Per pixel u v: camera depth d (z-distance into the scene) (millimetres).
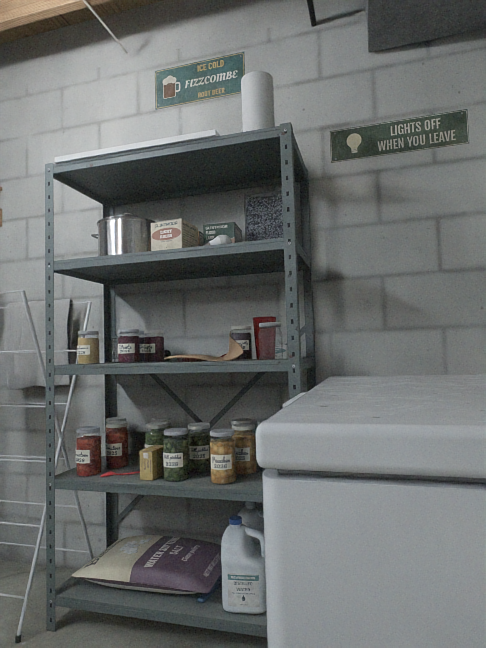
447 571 473
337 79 1761
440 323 1616
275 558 526
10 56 2216
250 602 1388
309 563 513
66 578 1899
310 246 1735
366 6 1631
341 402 729
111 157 1563
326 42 1780
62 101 2117
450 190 1627
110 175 1718
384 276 1676
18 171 2169
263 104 1481
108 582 1541
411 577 482
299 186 1782
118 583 1531
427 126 1658
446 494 477
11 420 2111
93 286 2022
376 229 1693
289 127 1387
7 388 2126
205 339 1862
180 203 1923
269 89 1499
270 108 1496
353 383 1123
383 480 510
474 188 1606
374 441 499
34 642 1478
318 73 1783
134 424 1933
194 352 1873
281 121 1816
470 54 1630
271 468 535
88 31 2095
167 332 1911
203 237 1748
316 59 1788
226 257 1584
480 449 470
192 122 1925
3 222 2179
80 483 1535
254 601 1387
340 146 1743
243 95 1512
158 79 1979
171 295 1914
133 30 2028
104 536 1948
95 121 2061
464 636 466
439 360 1611
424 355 1625
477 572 465
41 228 2116
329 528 508
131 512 1918
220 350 1841
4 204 2183
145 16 2014
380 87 1714
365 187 1711
